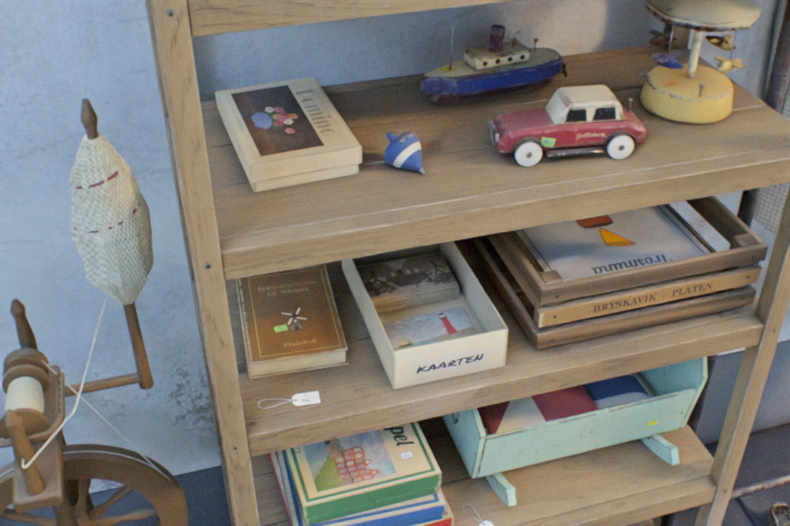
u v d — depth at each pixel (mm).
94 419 1666
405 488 1439
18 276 1461
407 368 1257
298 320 1351
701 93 1267
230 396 1150
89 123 1109
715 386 2139
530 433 1484
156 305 1568
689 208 1799
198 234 1008
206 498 1863
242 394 1265
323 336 1321
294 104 1244
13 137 1333
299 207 1109
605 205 1158
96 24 1278
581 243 1426
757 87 1680
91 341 1570
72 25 1269
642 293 1319
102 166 1128
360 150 1152
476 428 1458
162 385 1667
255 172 1118
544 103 1335
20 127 1328
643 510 1564
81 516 1430
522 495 1578
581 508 1556
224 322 1084
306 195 1131
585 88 1194
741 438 1523
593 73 1420
